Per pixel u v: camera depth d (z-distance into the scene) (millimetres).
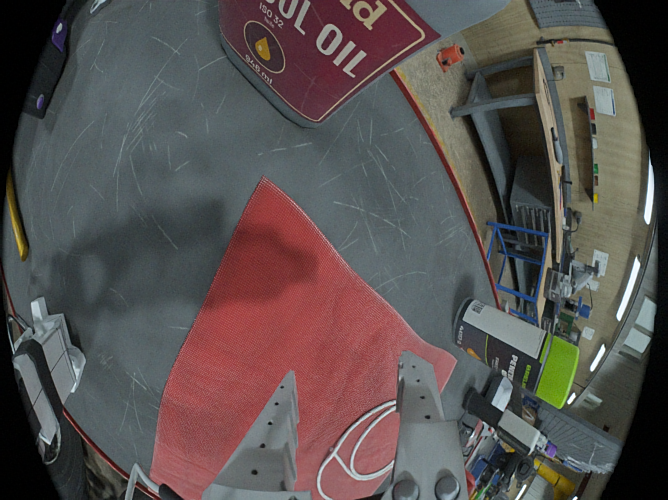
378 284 223
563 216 1320
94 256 107
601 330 1304
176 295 148
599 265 597
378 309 226
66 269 87
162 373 147
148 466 138
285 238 179
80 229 96
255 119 156
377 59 74
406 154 218
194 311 156
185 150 137
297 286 188
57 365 50
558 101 880
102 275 113
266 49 100
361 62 79
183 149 136
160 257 139
